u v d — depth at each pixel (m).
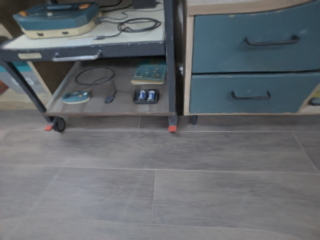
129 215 0.611
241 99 0.608
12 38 0.643
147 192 0.659
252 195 0.619
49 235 0.590
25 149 0.840
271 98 0.640
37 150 0.830
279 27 0.468
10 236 0.608
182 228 0.571
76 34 0.594
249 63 0.549
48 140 0.866
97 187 0.687
